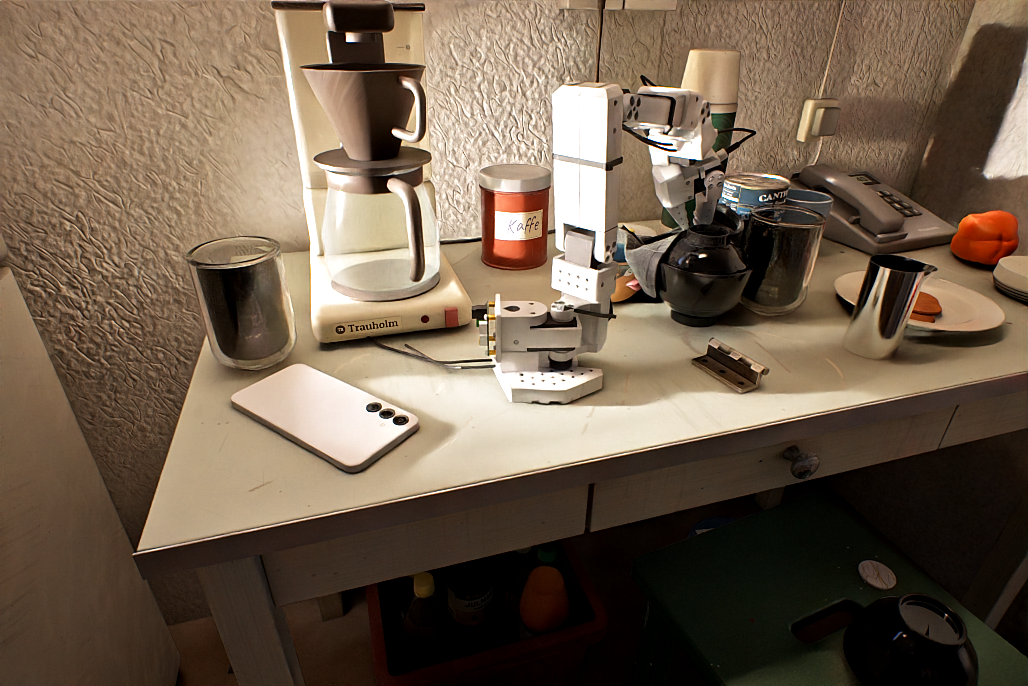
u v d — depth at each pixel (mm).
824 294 747
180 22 711
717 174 615
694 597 677
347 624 1151
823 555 732
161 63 724
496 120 876
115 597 820
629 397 538
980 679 594
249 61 750
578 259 521
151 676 901
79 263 801
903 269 596
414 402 528
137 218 796
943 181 1121
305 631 1137
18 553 616
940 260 859
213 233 834
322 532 414
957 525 1189
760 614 658
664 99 498
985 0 1009
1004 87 999
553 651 897
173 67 730
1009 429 698
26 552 630
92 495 795
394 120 563
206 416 506
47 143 728
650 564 717
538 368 551
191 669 1068
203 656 1090
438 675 838
